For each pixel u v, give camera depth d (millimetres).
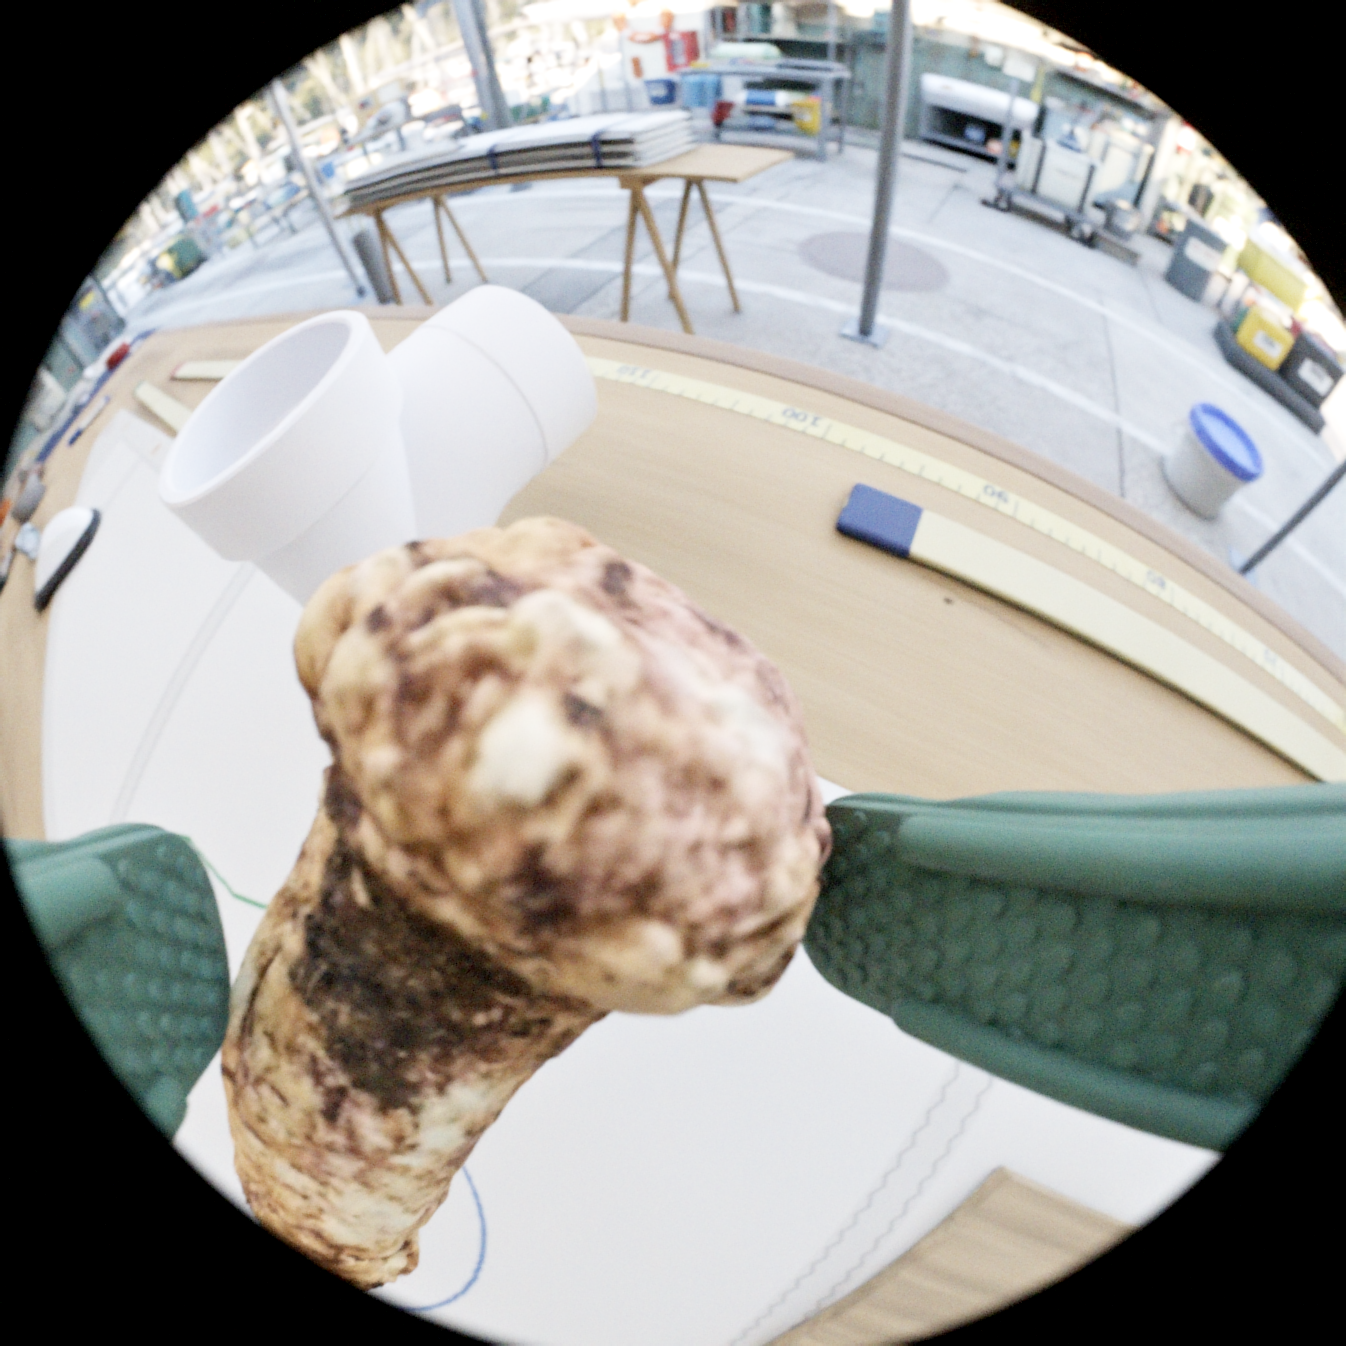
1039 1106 124
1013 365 1472
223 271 3798
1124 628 195
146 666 228
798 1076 143
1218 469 1017
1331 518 1198
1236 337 1544
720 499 239
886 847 58
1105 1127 112
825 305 1619
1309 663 183
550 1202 120
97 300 3813
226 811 188
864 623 210
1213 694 178
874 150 2855
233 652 225
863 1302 84
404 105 2095
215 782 194
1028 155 1792
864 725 193
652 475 248
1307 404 1375
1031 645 202
